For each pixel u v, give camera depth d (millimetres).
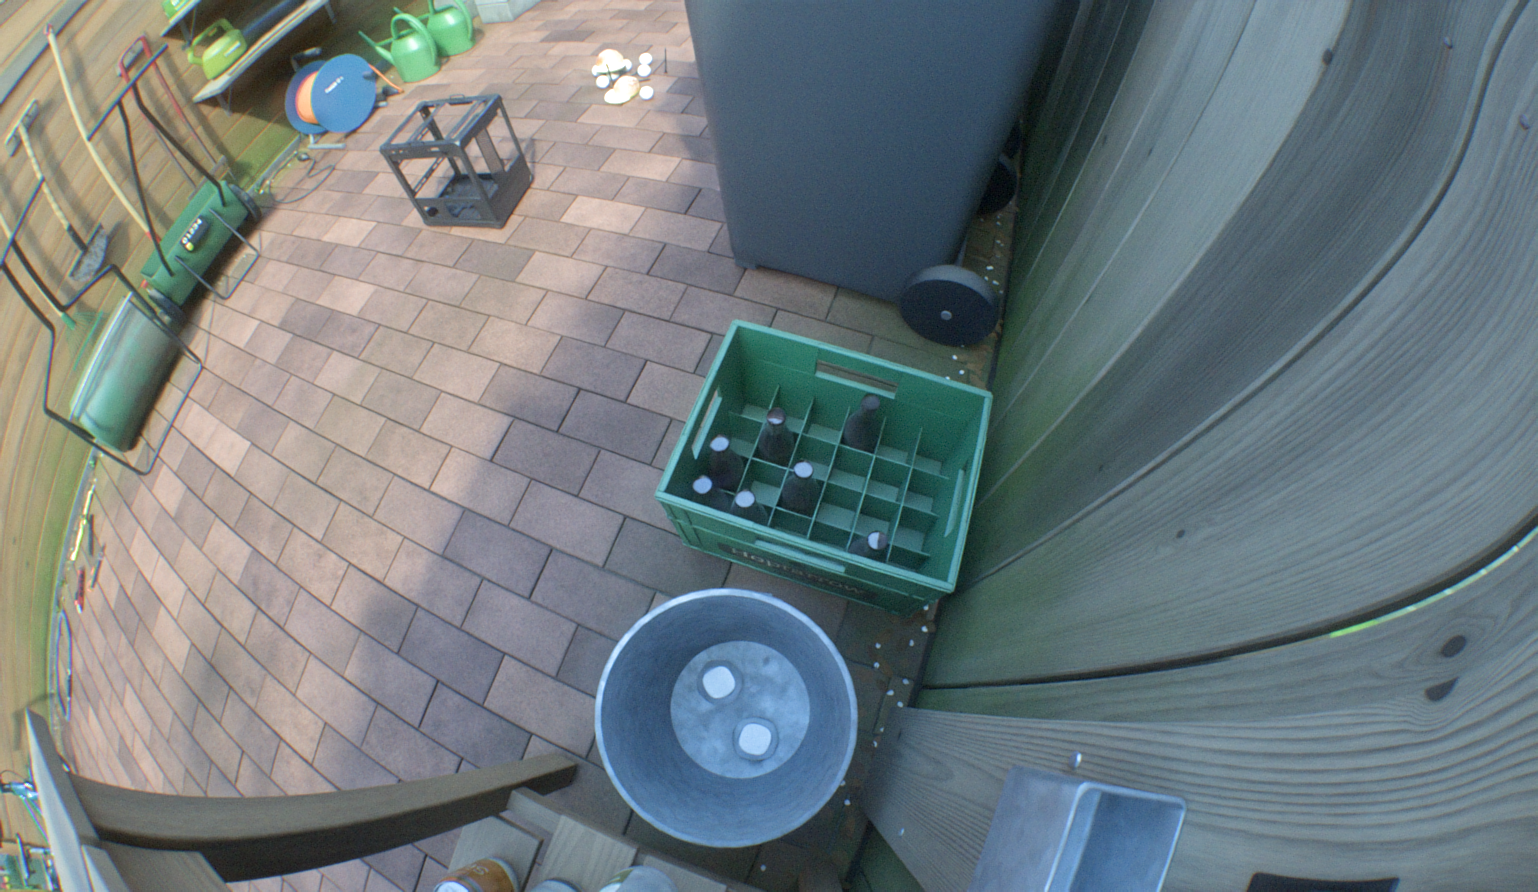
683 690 865
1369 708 95
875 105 714
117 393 954
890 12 571
